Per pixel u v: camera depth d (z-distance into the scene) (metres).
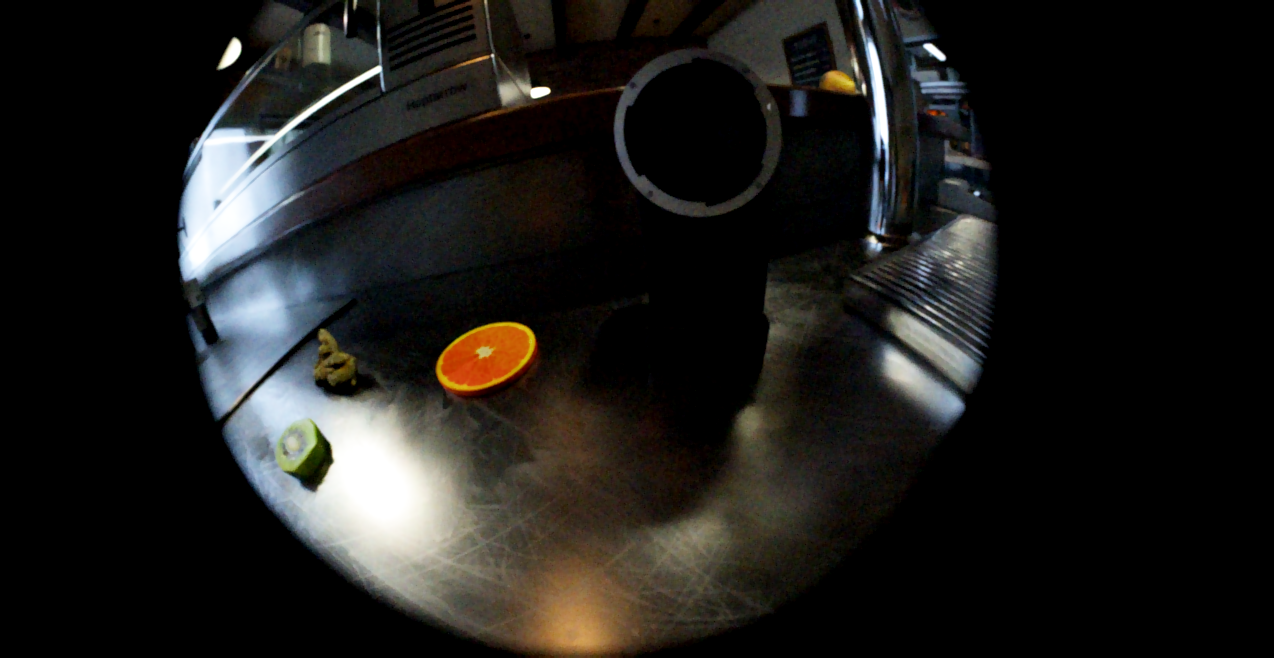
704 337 0.124
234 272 0.334
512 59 0.312
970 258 0.084
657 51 3.206
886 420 0.061
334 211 0.230
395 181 0.227
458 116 0.224
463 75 0.212
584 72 3.257
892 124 0.152
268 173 0.206
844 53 1.254
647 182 0.106
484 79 0.216
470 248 0.373
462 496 0.081
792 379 0.109
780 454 0.075
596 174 0.355
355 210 0.339
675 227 0.122
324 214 0.228
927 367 0.067
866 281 0.124
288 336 0.224
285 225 0.223
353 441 0.102
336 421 0.114
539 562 0.055
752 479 0.071
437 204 0.350
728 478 0.075
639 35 3.056
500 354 0.172
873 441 0.058
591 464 0.095
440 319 0.245
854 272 0.142
